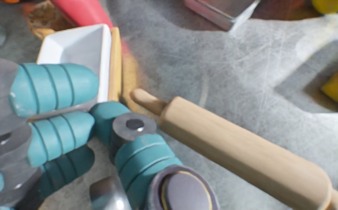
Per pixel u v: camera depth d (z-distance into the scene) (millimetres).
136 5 243
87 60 179
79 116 91
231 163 109
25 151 67
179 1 232
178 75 184
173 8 228
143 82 188
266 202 127
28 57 235
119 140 84
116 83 157
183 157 149
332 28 178
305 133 141
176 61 192
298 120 146
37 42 245
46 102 62
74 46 180
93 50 184
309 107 149
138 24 227
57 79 64
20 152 64
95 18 193
